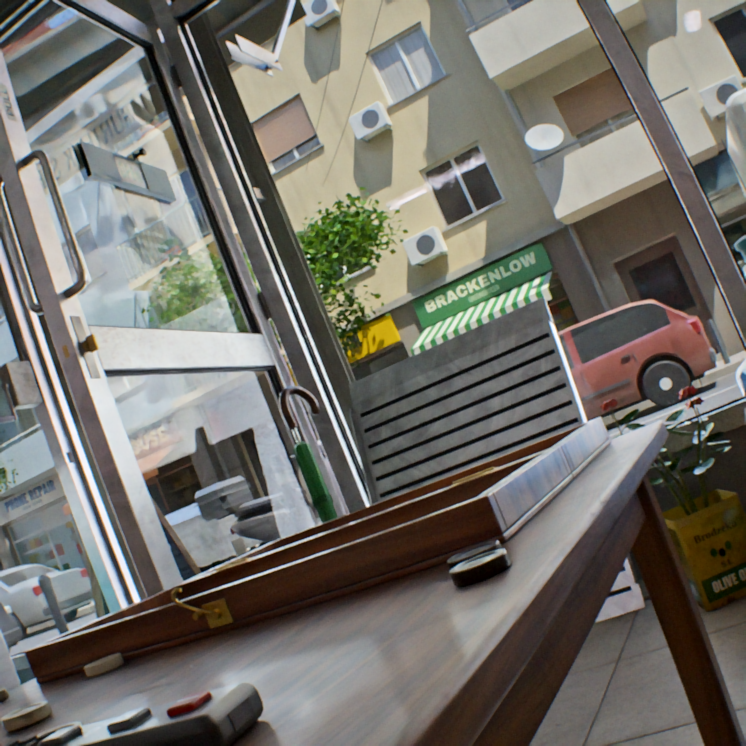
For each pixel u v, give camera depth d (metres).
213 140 2.644
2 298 3.067
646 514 0.948
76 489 2.991
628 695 1.434
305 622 0.540
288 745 0.272
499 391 2.270
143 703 0.451
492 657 0.309
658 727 1.242
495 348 2.309
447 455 2.306
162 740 0.290
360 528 0.842
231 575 0.911
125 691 0.518
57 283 1.675
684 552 1.708
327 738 0.264
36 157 1.703
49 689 0.669
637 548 0.954
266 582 0.624
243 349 2.355
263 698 0.359
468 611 0.380
